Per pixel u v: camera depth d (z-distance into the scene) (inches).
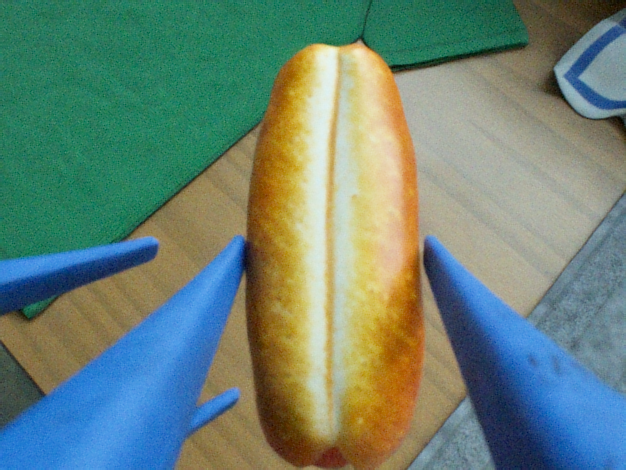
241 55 16.16
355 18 16.85
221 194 14.63
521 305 13.75
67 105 15.32
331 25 16.71
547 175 15.19
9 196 14.21
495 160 15.31
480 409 3.72
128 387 3.09
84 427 2.70
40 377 12.70
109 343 13.05
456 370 13.09
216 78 15.82
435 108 15.90
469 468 12.12
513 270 14.10
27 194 14.25
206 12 16.74
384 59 16.14
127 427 2.82
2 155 14.66
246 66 16.01
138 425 2.91
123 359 3.38
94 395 2.98
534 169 15.25
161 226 14.23
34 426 2.70
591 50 15.90
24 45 16.06
